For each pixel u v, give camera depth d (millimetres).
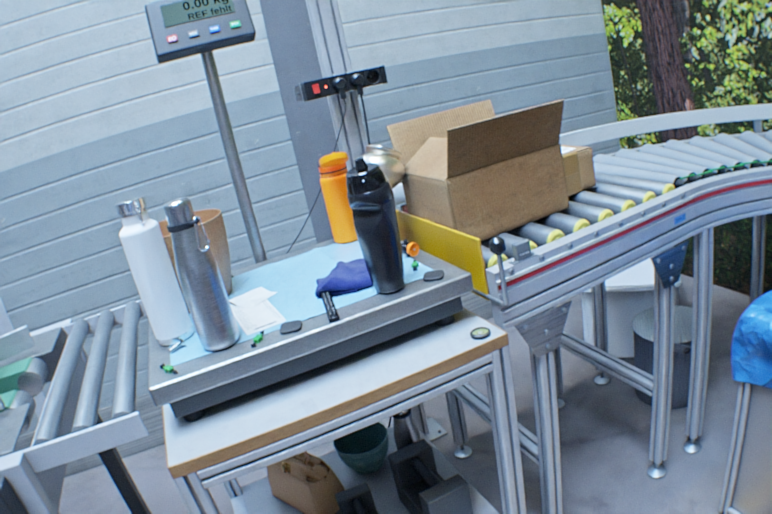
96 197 1825
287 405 885
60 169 1748
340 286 1011
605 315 1842
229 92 1931
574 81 2532
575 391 1934
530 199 1164
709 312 1323
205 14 1160
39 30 1601
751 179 1222
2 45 1558
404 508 1359
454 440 1740
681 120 1654
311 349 908
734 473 1158
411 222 1286
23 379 985
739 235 2197
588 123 2623
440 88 2262
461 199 1095
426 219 1216
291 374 926
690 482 1370
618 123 1653
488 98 2364
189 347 934
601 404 1823
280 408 880
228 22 1177
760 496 1100
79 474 1989
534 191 1163
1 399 804
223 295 888
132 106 1803
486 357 959
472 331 985
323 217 2189
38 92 1653
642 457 1525
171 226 836
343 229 1321
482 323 1020
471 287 1008
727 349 1911
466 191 1095
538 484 1540
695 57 2111
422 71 2212
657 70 2336
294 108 2040
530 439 1301
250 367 872
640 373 1425
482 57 2306
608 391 1882
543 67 2443
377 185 913
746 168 1252
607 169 1475
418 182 1188
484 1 2247
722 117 1623
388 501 1395
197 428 863
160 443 2122
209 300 866
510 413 1017
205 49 1177
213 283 867
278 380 919
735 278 2283
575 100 2559
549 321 1082
